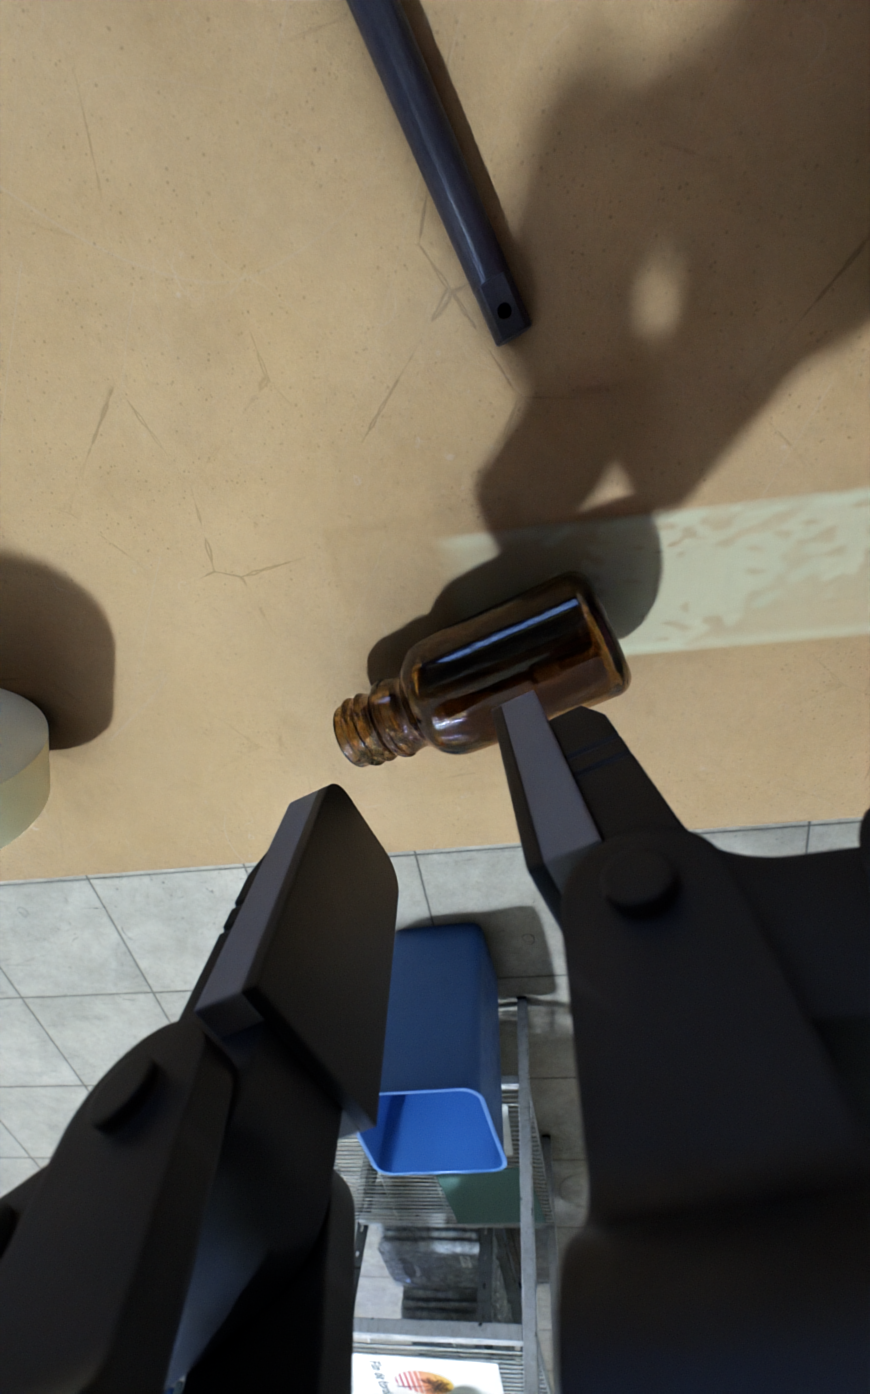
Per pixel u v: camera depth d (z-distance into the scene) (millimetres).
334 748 149
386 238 101
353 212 100
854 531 115
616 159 94
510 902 1216
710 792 145
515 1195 1336
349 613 132
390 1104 1127
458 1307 1571
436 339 107
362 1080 57
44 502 127
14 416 120
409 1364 895
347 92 93
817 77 88
